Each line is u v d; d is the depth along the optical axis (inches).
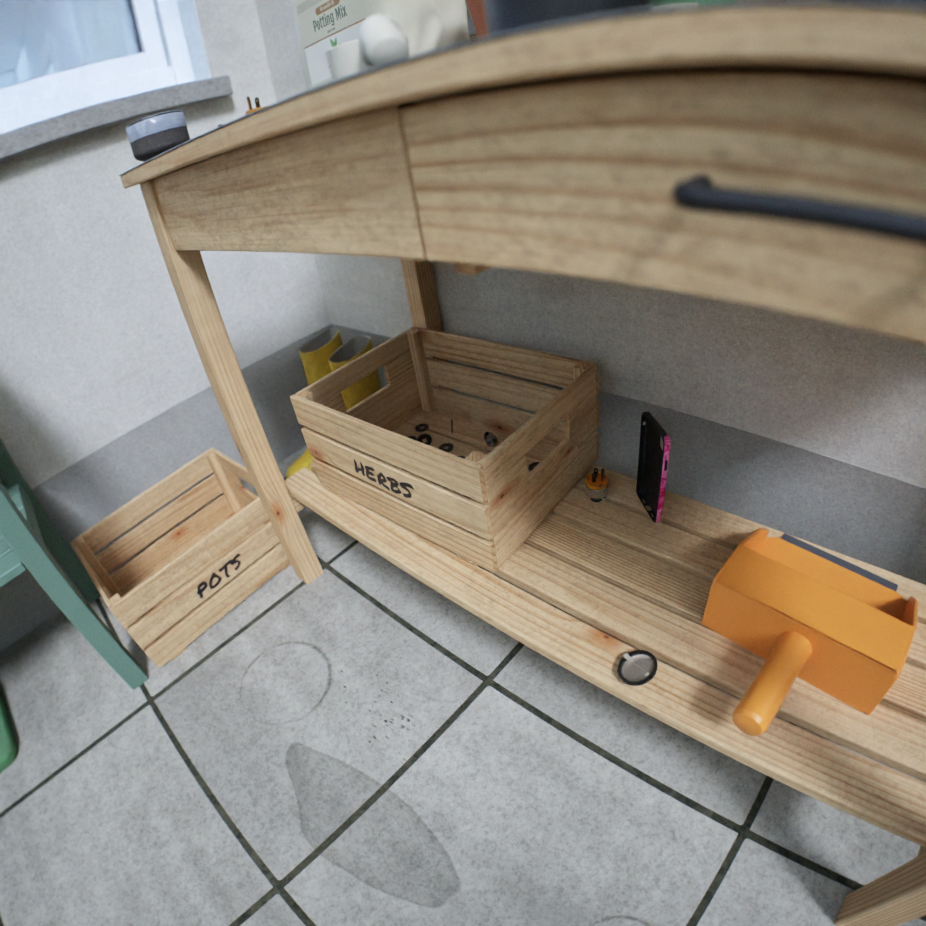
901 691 18.16
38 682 34.70
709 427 32.49
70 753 29.38
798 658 18.36
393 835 24.77
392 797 26.67
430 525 30.18
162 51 37.32
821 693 19.31
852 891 16.97
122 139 35.16
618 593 26.25
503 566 29.05
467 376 39.07
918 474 23.91
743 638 21.92
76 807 25.95
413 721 30.70
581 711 29.69
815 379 26.08
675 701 20.76
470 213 12.09
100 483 42.51
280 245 18.69
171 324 43.90
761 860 20.27
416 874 22.85
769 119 6.89
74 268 35.90
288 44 38.77
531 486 28.89
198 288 28.36
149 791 27.27
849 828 20.11
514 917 20.47
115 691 33.96
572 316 35.64
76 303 36.89
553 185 10.25
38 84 30.81
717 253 8.74
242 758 29.29
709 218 8.50
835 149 6.44
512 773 27.10
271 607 39.99
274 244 18.95
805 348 25.68
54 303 35.49
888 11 4.28
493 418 39.65
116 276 38.79
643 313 31.78
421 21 21.45
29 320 34.31
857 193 6.56
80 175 33.73
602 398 37.47
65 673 35.48
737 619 21.72
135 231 38.78
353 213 15.01
